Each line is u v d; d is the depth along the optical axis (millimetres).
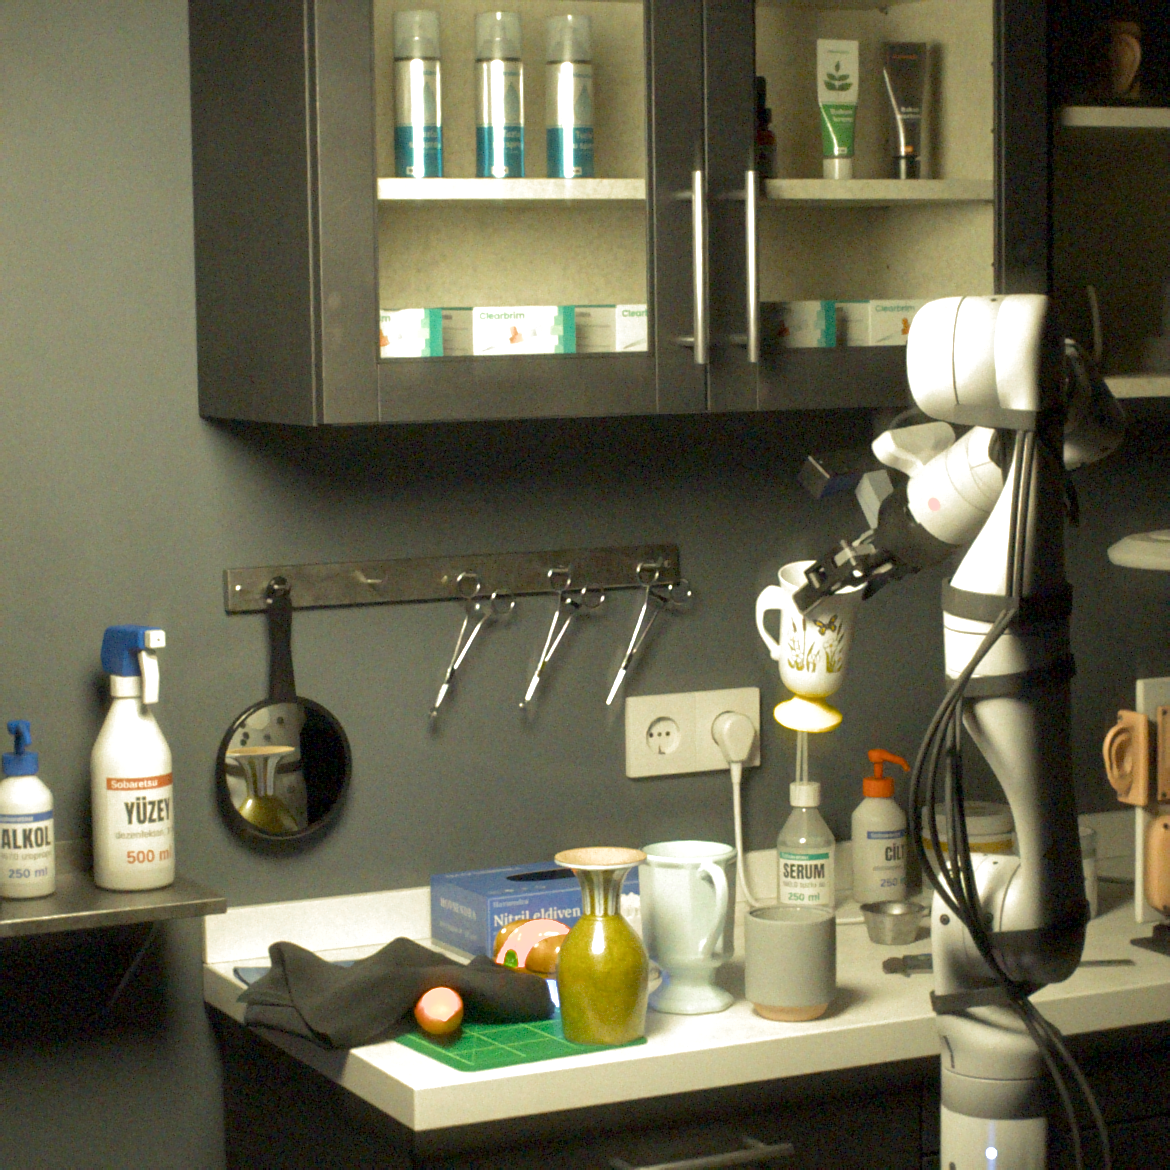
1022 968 2230
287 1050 2684
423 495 2948
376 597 2919
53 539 2787
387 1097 2475
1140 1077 2769
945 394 2175
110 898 2691
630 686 3066
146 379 2814
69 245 2771
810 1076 2611
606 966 2522
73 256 2773
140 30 2783
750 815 3140
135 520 2821
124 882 2713
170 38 2796
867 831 3092
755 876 3131
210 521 2853
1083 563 3300
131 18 2778
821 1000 2609
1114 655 3329
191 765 2865
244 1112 2835
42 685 2794
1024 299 2170
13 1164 2820
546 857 3040
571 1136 2512
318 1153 2663
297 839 2919
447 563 2950
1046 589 2189
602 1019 2529
